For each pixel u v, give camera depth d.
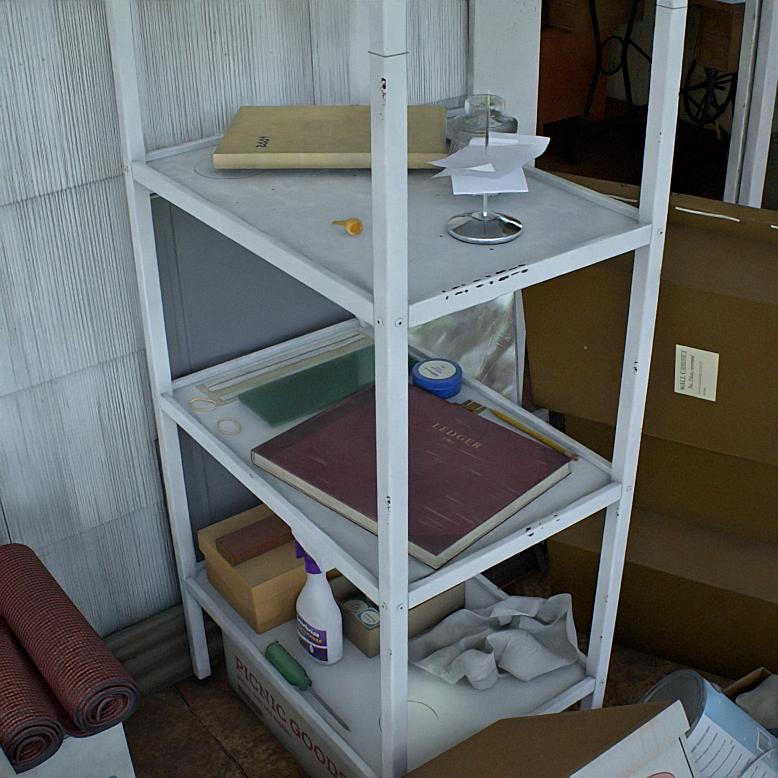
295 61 1.662
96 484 1.766
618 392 1.501
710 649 1.896
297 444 1.494
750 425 1.428
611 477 1.446
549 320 1.456
